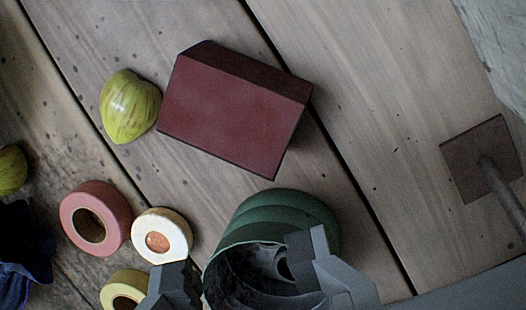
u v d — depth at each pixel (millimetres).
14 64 307
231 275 308
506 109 248
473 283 100
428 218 291
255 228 256
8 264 310
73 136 322
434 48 244
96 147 321
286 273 318
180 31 272
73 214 325
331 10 249
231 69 233
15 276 330
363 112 271
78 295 401
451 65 246
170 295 144
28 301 431
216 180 311
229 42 269
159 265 155
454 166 266
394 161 279
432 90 255
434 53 246
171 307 147
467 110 255
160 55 281
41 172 345
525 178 263
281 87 236
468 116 256
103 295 356
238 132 236
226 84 227
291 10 253
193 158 308
